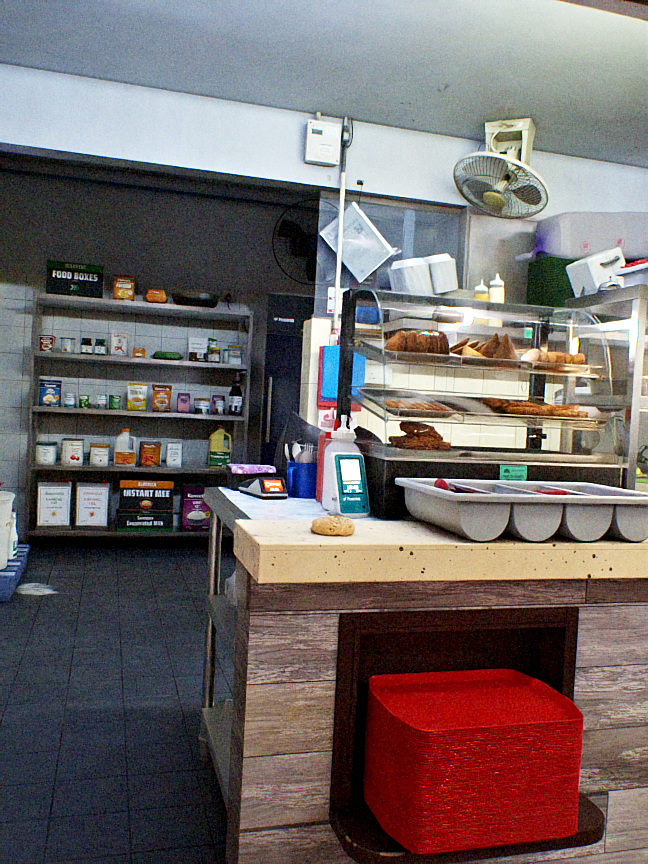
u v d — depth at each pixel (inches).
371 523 68.10
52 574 185.79
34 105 125.98
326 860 63.76
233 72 123.25
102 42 115.18
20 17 108.82
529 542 62.04
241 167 135.84
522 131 136.12
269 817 62.21
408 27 106.04
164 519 219.00
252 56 117.26
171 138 132.28
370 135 142.19
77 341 228.22
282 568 55.89
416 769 56.80
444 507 62.14
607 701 70.77
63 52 119.20
